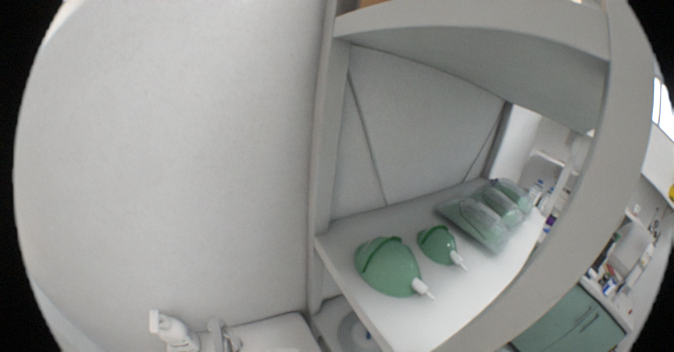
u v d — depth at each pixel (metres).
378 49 0.264
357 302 0.255
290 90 0.259
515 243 0.383
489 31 0.079
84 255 0.149
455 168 0.587
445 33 0.114
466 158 0.599
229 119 0.236
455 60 0.204
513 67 0.130
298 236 0.394
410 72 0.339
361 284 0.283
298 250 0.413
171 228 0.250
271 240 0.365
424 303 0.257
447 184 0.606
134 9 0.095
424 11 0.107
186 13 0.141
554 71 0.083
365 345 0.451
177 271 0.284
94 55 0.086
